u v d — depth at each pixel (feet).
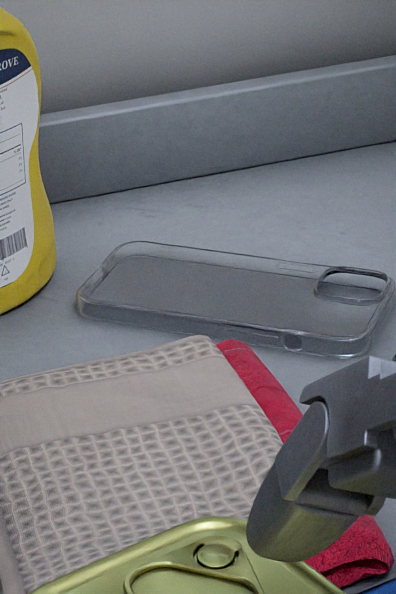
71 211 2.969
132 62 3.053
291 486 1.303
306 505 1.320
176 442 2.114
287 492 1.308
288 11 3.112
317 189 3.001
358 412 1.220
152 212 2.947
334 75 3.073
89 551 1.895
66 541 1.932
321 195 2.976
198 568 1.540
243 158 3.087
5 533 1.981
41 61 2.992
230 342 2.365
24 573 1.895
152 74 3.078
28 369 2.465
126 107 2.971
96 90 3.055
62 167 2.971
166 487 2.024
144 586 1.530
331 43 3.174
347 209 2.917
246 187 3.025
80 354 2.498
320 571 1.927
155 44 3.052
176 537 1.592
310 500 1.317
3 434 2.160
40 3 2.941
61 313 2.620
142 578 1.540
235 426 2.127
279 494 1.333
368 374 1.217
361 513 1.333
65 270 2.757
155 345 2.511
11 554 1.942
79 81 3.035
